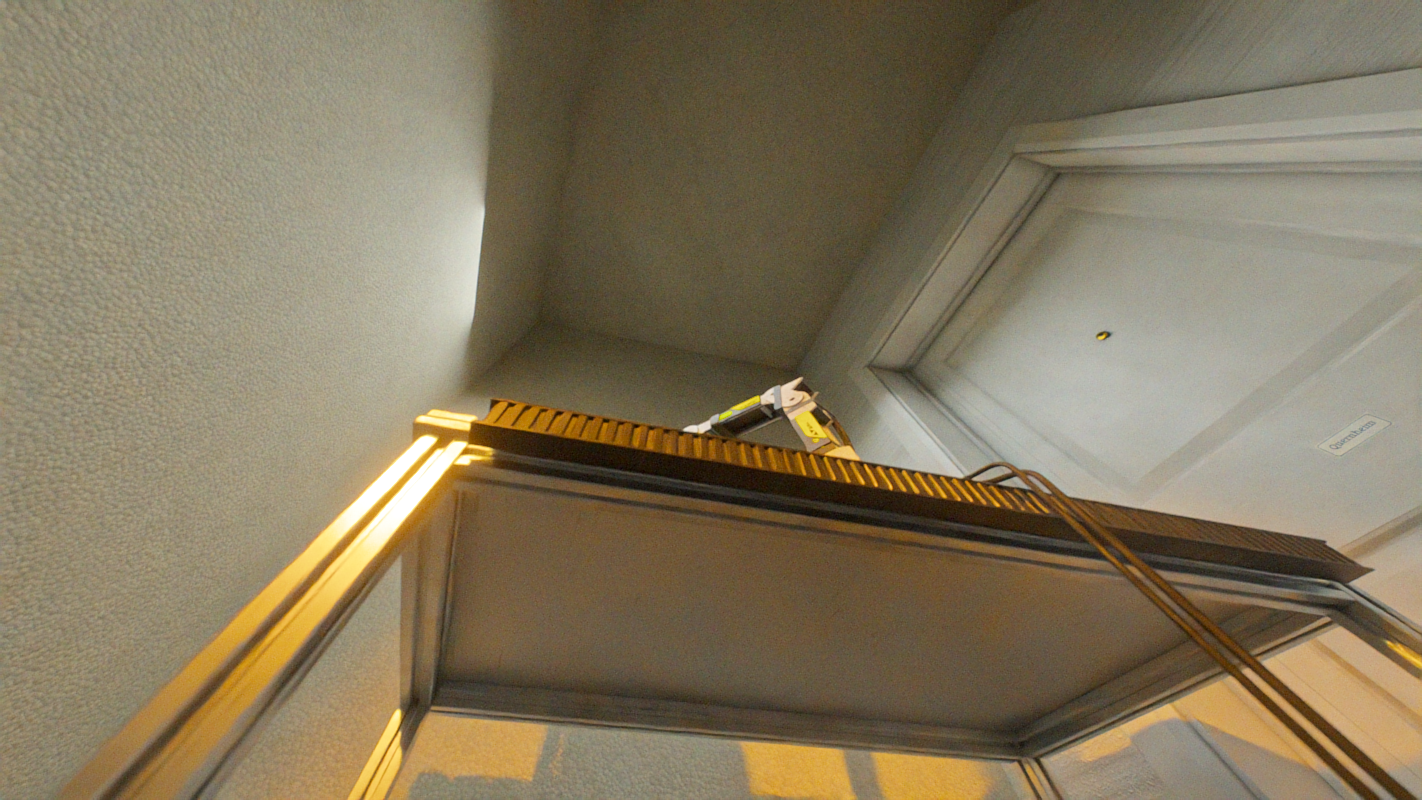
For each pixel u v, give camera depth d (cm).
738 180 209.0
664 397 200.2
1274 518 76.9
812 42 180.5
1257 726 67.8
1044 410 124.7
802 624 55.7
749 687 65.4
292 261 70.2
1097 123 115.5
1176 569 44.6
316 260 75.0
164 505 62.5
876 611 54.2
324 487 99.1
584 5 157.7
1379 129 67.4
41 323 43.3
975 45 181.3
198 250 55.5
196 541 69.9
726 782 77.2
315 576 25.7
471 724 76.5
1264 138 81.6
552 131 168.5
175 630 71.6
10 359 42.0
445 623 52.9
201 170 52.8
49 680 55.1
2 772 53.3
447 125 99.5
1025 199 151.5
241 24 51.8
